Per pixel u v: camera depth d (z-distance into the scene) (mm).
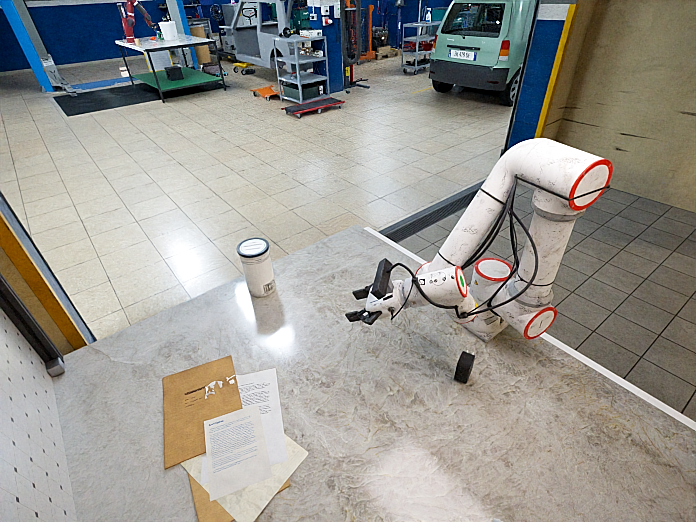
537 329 1089
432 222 3377
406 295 962
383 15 10320
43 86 8163
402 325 1322
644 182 3513
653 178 3449
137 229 3487
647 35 3109
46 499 788
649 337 2250
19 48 9955
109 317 2572
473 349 1227
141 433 1045
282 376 1173
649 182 3484
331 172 4333
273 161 4666
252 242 1412
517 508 864
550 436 992
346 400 1098
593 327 2327
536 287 1012
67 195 4118
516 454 959
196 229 3446
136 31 11259
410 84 7577
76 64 10755
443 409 1063
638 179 3540
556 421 1024
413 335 1284
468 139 4990
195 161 4765
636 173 3534
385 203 3693
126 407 1111
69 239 3394
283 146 5071
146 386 1166
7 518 629
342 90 7057
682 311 2405
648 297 2515
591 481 904
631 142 3470
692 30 2905
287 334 1311
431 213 3504
